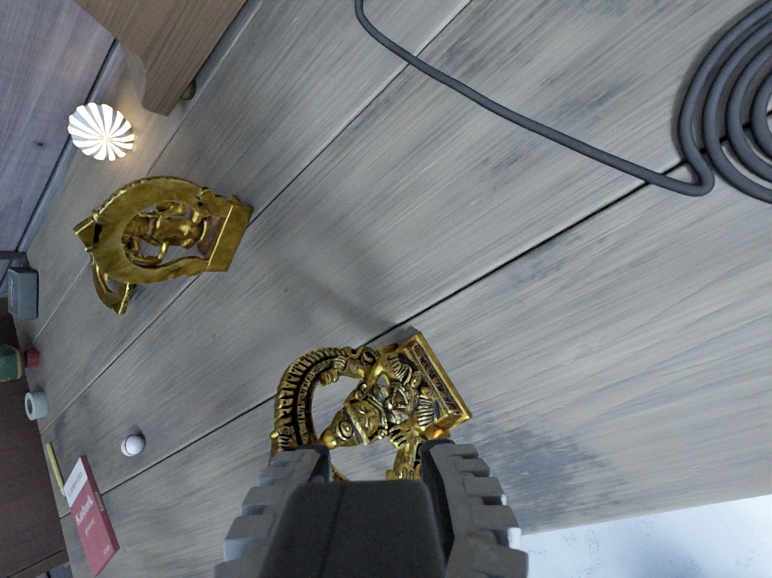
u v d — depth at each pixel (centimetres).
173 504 46.1
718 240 17.8
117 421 53.2
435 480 12.7
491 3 22.8
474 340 24.5
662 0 18.5
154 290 45.9
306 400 19.4
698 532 31.8
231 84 36.2
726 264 17.7
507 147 22.8
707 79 17.7
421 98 25.6
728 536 30.7
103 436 56.0
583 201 20.7
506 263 23.8
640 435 19.9
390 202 27.4
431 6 24.9
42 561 66.4
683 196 18.4
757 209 17.0
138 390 49.4
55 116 50.5
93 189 53.5
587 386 21.1
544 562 38.6
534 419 22.7
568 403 21.7
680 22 18.1
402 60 26.3
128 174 47.9
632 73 19.3
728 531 30.7
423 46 25.5
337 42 29.2
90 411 58.0
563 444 21.9
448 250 25.1
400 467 19.9
